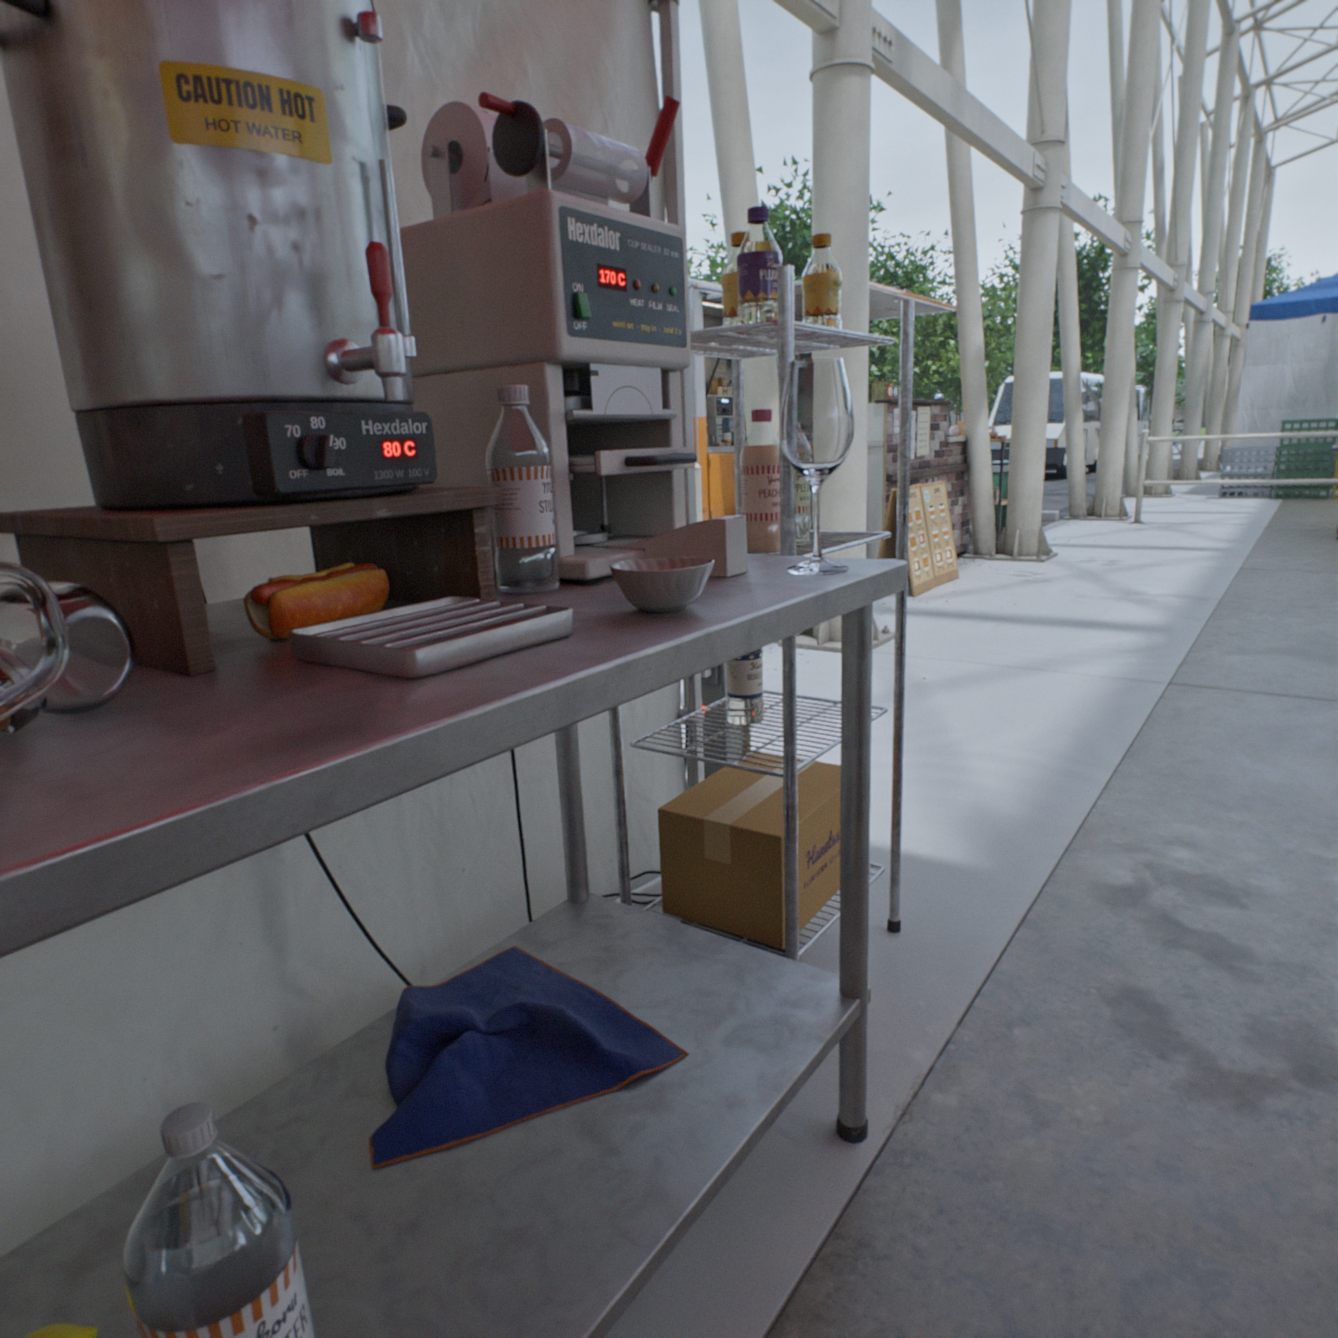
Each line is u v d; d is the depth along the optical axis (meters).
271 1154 0.961
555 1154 0.944
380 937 1.398
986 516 6.684
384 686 0.590
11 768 0.460
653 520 1.176
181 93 0.603
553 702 0.585
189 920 1.160
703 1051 1.094
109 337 0.642
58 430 0.977
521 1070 1.072
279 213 0.644
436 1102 0.991
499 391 0.897
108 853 0.372
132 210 0.616
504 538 0.915
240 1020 1.228
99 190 0.615
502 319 0.958
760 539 1.327
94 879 0.369
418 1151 0.952
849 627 1.061
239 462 0.666
